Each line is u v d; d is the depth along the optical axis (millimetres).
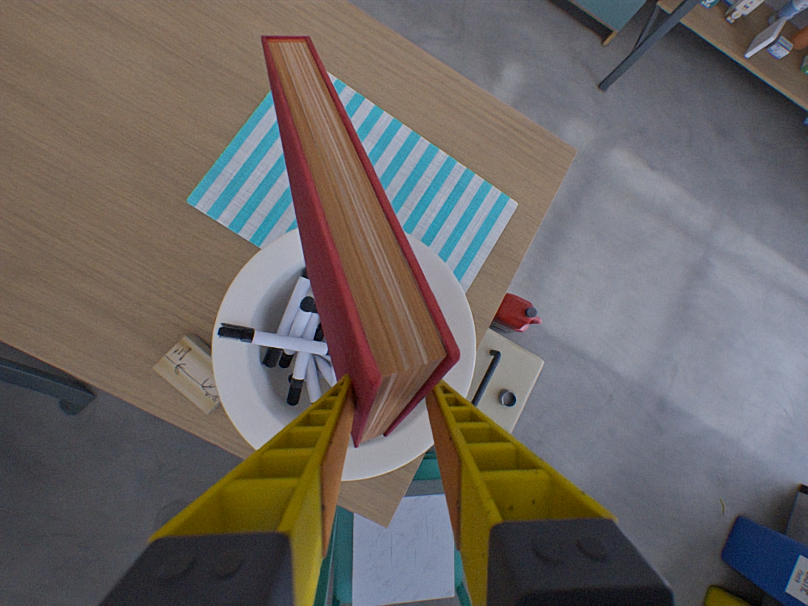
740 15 1415
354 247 115
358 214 123
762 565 1343
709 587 1458
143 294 451
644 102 1601
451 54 1474
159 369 424
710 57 1677
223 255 469
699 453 1501
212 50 489
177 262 460
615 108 1575
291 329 389
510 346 1097
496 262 527
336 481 97
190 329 456
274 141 488
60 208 445
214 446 1219
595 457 1428
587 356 1459
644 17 1638
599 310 1484
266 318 411
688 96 1640
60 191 446
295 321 378
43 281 435
